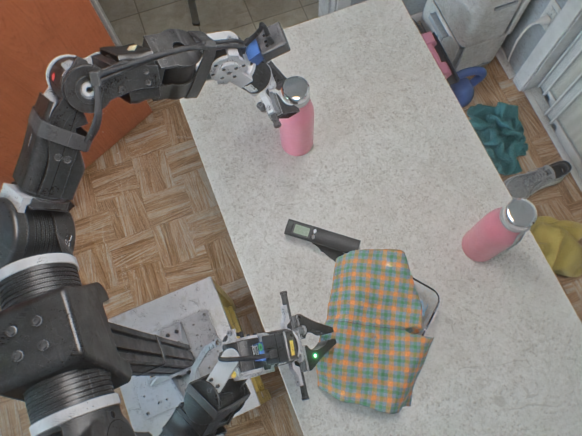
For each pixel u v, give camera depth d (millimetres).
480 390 949
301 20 2177
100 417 581
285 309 838
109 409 601
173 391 1273
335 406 944
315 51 1175
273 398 1722
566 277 1831
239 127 1119
